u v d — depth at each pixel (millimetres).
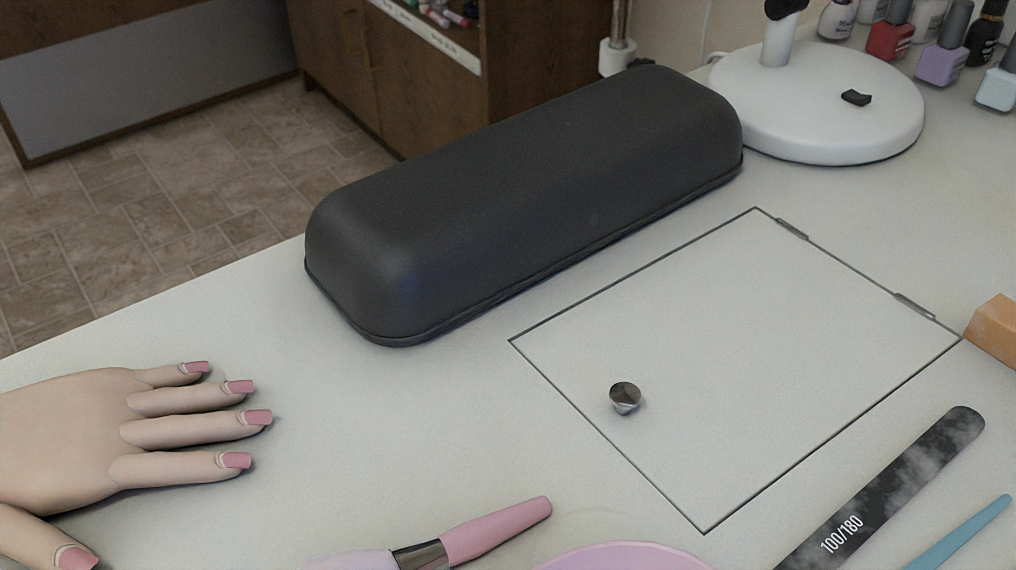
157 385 474
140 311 537
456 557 390
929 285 543
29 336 1598
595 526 416
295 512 425
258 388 487
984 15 731
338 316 531
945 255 565
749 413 468
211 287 553
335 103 2210
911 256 564
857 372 489
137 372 473
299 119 2169
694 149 585
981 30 732
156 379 474
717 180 612
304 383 489
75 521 423
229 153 2056
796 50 734
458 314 511
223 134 2121
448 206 513
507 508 410
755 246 576
